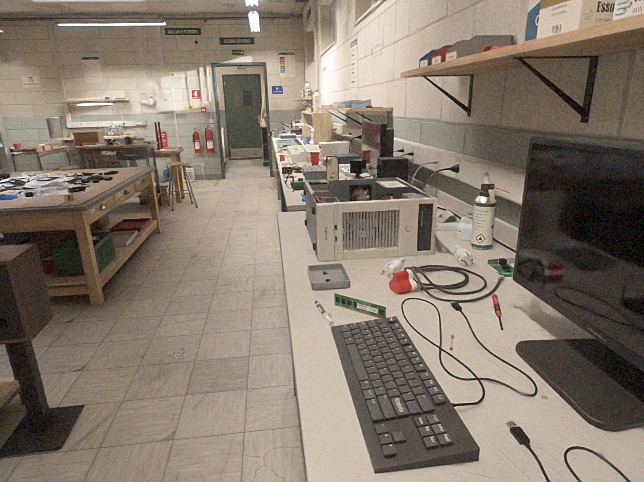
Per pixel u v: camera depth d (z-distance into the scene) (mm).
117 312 2999
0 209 2828
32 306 1695
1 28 6827
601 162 662
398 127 2542
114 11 7139
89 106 7728
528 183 853
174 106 7790
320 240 1262
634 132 911
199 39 7616
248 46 7745
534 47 846
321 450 586
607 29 666
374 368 733
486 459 564
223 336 2650
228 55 7750
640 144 900
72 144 7360
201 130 8085
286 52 7852
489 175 1413
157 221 4814
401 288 1041
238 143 11799
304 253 1362
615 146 635
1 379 2044
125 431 1890
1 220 2869
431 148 1950
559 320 911
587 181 694
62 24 6396
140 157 5684
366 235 1297
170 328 2763
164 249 4310
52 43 7331
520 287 1076
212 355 2451
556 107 1152
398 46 2446
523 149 1313
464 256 1208
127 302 3150
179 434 1865
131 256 4131
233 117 11578
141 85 7727
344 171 2786
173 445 1805
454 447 563
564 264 761
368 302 945
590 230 694
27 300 1663
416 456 556
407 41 2291
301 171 2983
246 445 1795
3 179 4028
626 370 700
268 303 3076
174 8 7046
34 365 1809
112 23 6417
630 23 624
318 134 4650
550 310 955
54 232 4402
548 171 789
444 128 1885
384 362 747
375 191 1644
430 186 2091
